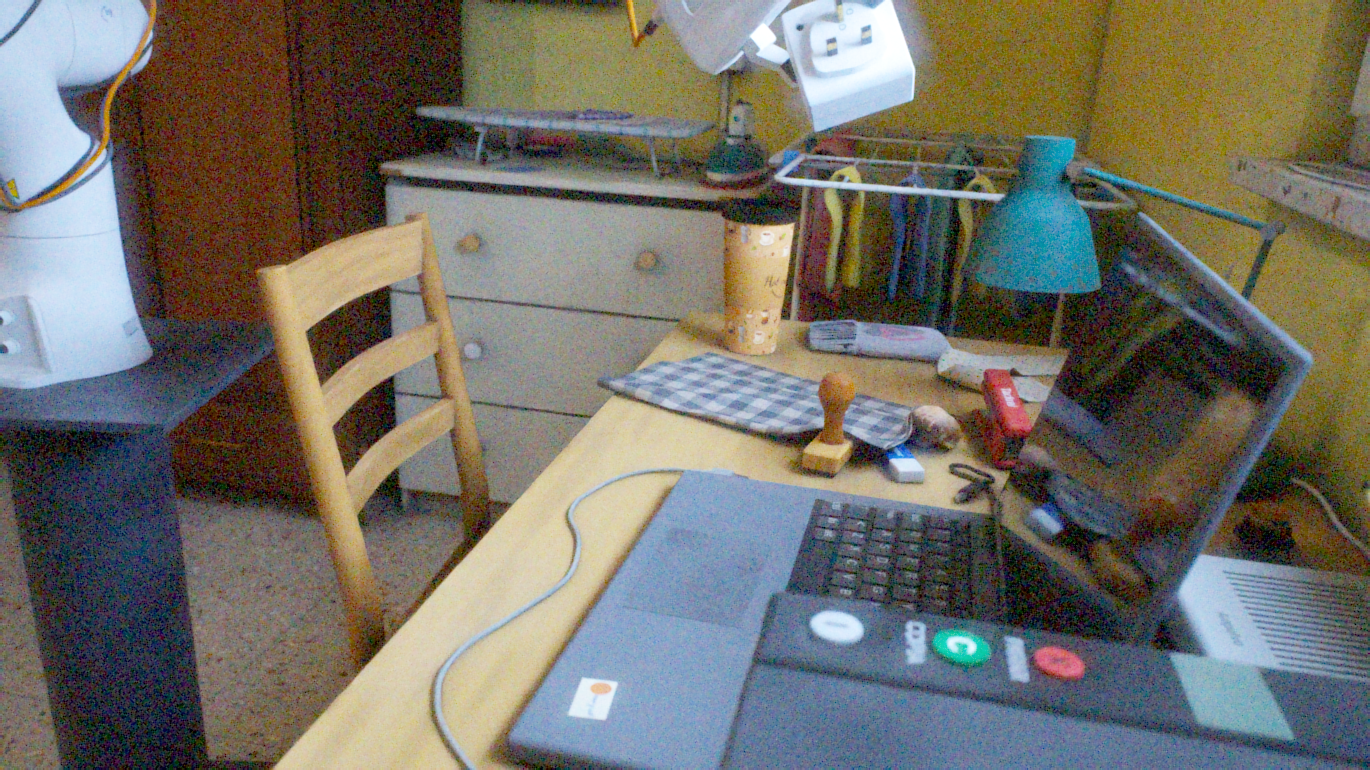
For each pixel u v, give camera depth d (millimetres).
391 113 2112
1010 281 874
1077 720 290
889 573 624
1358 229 722
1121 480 456
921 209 1279
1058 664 315
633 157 2277
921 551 654
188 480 2438
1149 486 417
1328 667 516
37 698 1639
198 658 1762
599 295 2039
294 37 1865
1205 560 622
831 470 793
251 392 2132
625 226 1983
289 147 1937
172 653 1157
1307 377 901
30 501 1041
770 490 733
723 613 570
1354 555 714
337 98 1911
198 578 2014
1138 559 397
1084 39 2121
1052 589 494
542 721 473
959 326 1845
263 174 1966
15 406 935
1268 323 367
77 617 1081
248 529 2218
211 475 2220
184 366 1066
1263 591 588
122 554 1079
